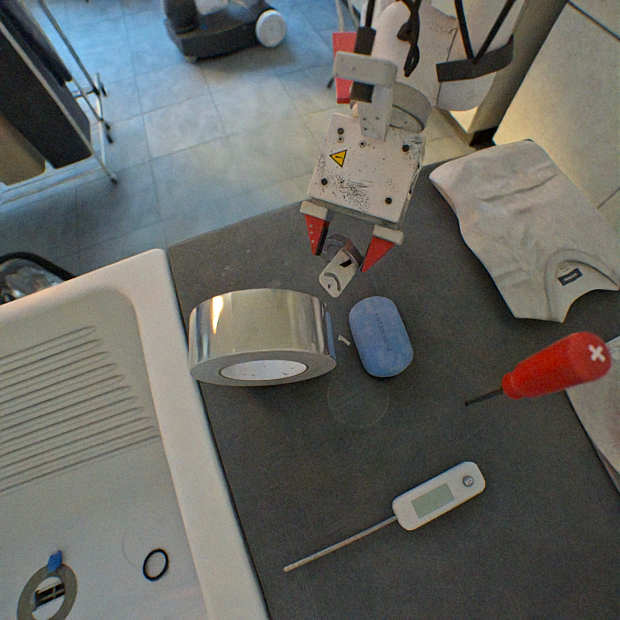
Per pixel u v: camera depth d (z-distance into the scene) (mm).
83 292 422
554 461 337
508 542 309
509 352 386
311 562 305
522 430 351
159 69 2020
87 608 489
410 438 351
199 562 305
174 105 1866
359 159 308
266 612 292
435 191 479
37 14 2331
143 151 1720
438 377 376
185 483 334
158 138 1757
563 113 1179
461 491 315
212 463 342
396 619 285
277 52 2065
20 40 1099
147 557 513
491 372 377
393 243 326
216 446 356
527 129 1356
